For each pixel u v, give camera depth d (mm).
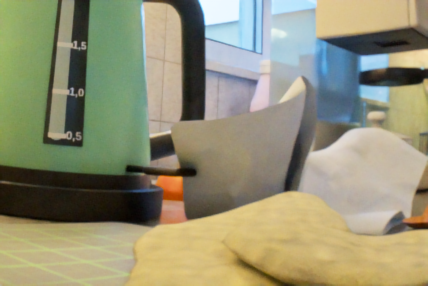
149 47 899
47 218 358
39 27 404
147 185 417
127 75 413
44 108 381
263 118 353
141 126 415
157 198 399
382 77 680
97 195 358
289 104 359
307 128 387
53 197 351
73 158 371
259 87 971
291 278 133
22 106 384
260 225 172
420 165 410
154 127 880
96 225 324
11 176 368
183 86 497
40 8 409
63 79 388
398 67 670
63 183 365
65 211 350
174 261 167
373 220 299
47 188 352
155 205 395
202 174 371
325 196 399
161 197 410
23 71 394
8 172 370
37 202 350
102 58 402
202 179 374
